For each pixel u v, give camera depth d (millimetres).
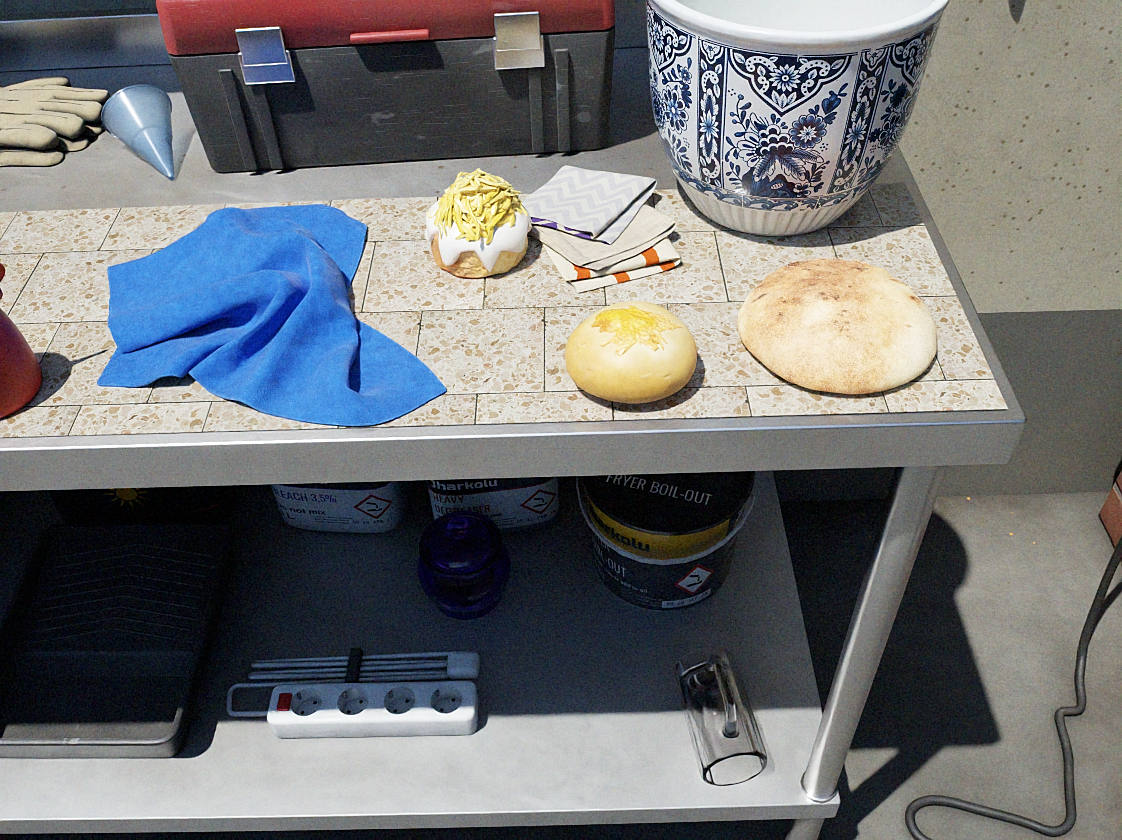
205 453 740
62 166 1012
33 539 1524
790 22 934
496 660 1357
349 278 862
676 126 830
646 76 1109
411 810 1215
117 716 1309
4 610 1433
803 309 765
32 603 1394
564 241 880
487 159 997
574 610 1410
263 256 832
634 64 1130
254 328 783
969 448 746
